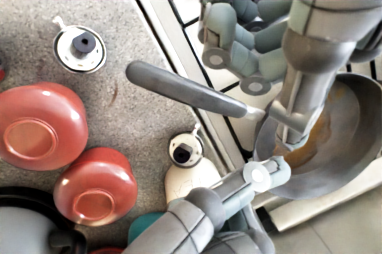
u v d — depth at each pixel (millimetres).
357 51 112
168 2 347
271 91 447
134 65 273
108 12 319
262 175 161
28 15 306
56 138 280
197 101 307
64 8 309
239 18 160
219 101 316
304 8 88
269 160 181
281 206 512
